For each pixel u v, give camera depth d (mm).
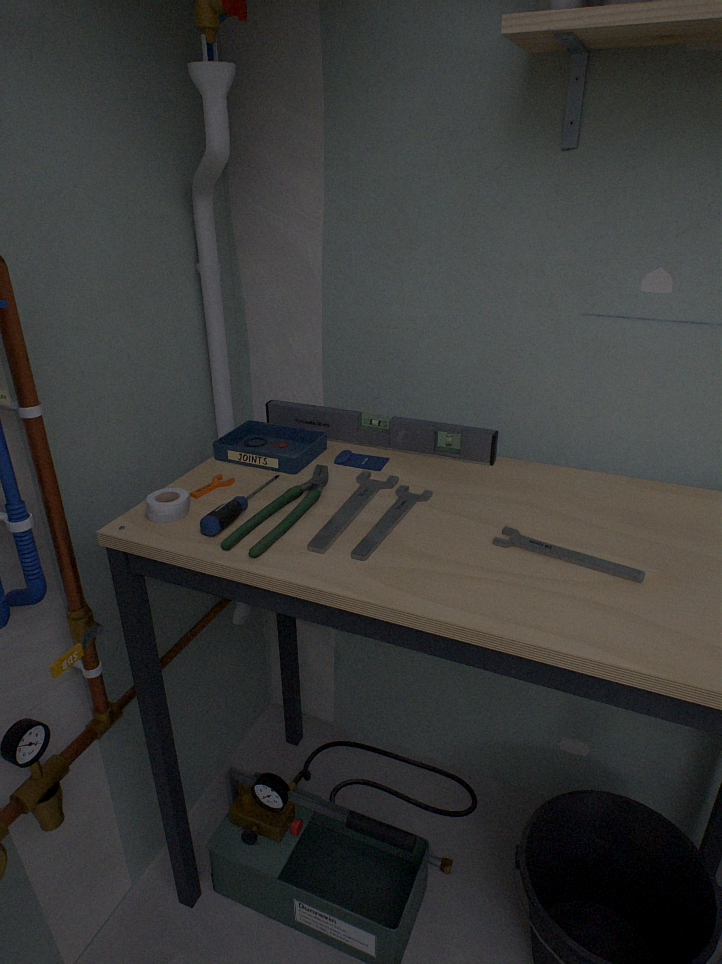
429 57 914
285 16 966
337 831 1262
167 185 991
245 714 1516
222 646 1369
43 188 797
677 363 946
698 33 730
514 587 733
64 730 984
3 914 936
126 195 920
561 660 644
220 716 1411
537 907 954
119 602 899
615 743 1260
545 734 1319
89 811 1068
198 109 1025
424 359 1098
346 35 944
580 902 1185
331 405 1206
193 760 1340
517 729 1343
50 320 838
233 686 1442
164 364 1053
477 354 1058
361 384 1164
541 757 1348
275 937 1139
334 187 1041
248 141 1065
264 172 1076
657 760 1237
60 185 818
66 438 895
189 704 1291
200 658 1299
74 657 844
